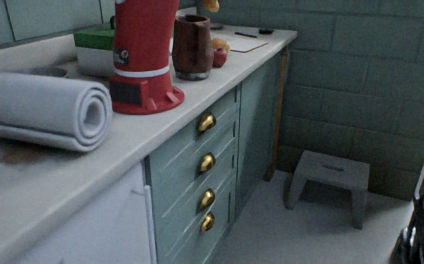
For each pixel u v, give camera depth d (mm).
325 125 2015
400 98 1790
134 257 792
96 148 670
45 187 554
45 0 1133
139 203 767
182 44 1010
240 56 1332
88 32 1059
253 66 1251
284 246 1667
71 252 596
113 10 1431
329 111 1971
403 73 1734
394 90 1783
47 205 513
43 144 648
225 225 1486
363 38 1748
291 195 1877
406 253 1472
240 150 1447
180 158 947
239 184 1533
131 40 781
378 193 2047
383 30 1696
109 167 610
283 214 1879
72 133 602
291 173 2245
